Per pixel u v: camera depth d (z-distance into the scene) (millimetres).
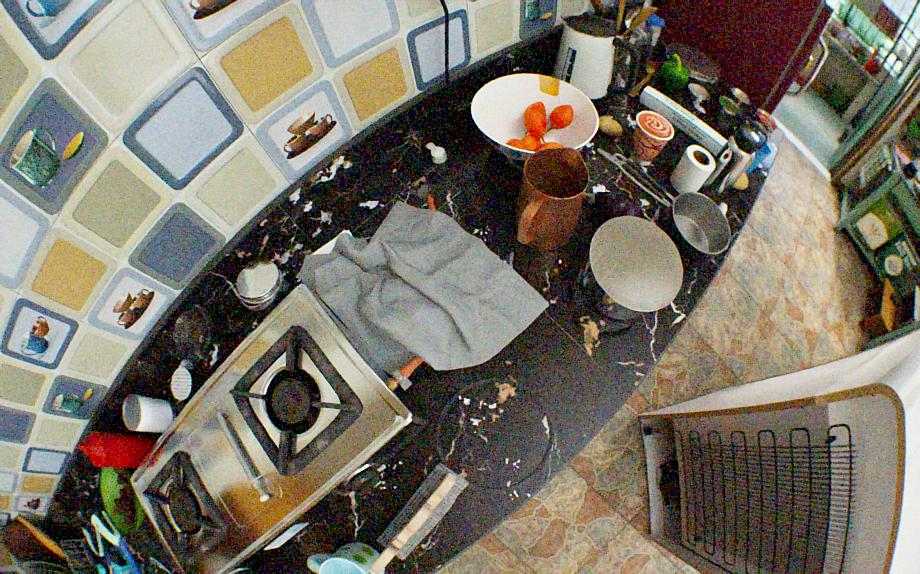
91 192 272
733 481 610
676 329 567
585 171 503
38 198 196
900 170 656
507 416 551
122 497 492
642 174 593
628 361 559
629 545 1033
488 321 599
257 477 431
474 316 600
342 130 566
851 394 278
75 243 285
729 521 610
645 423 1180
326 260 638
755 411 541
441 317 576
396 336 523
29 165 162
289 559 481
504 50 661
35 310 254
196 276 532
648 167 691
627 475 1139
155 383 574
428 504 415
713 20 692
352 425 468
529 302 609
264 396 484
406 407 471
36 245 221
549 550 1071
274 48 356
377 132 611
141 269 420
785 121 1703
